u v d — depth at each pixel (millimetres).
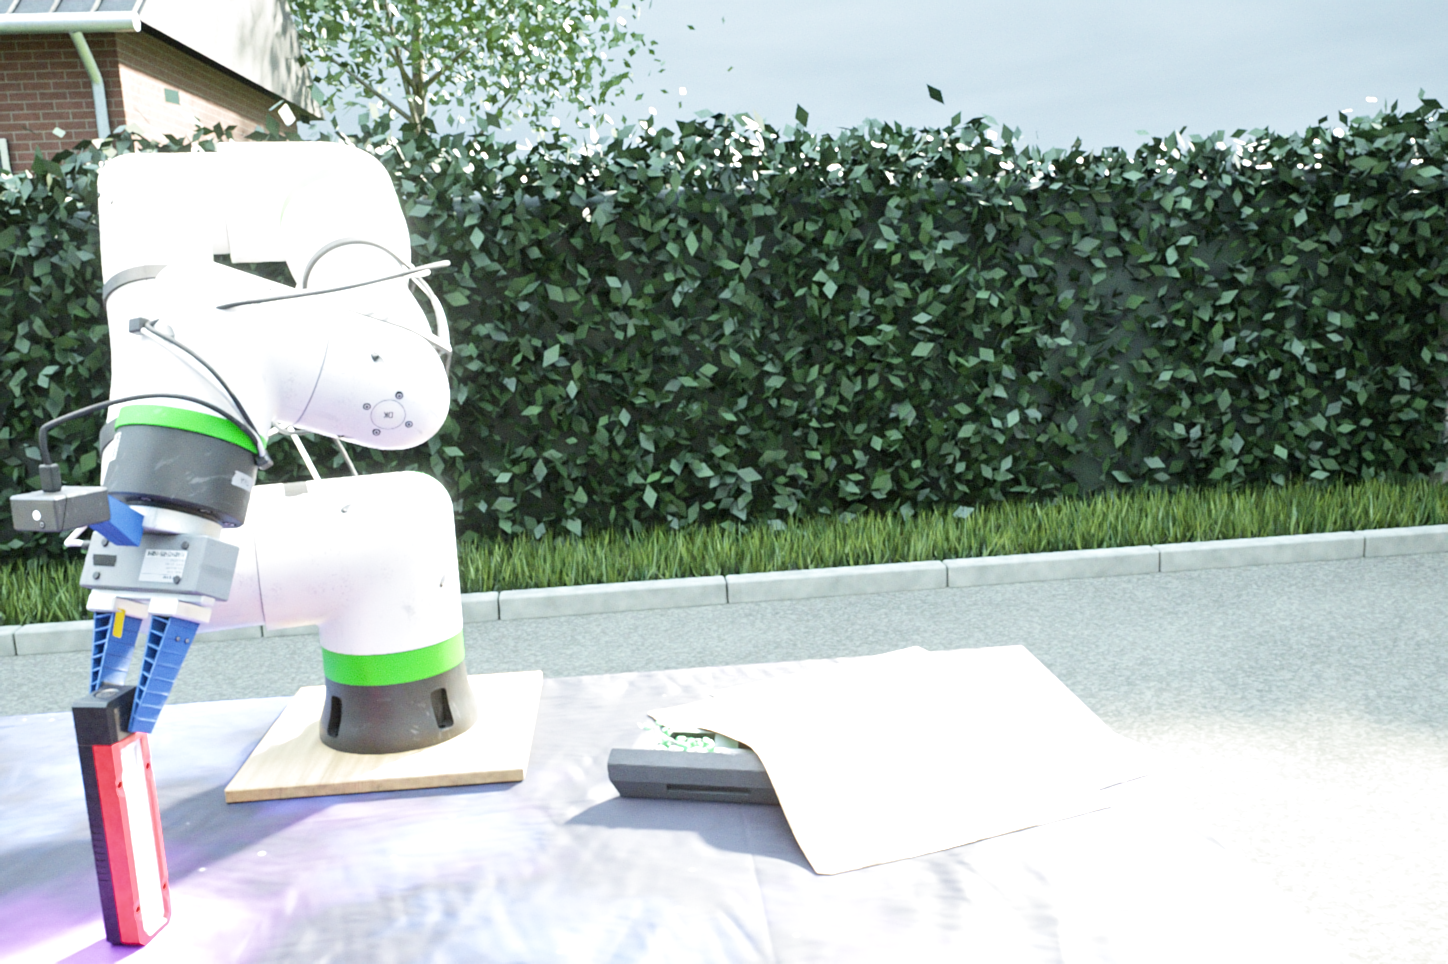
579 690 1328
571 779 1099
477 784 1098
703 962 805
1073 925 829
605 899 890
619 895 894
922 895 876
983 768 1079
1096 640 4183
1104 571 4972
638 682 1345
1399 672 3756
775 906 870
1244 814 2881
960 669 1335
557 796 1065
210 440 867
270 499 1110
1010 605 4633
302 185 1223
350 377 933
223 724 1273
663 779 1044
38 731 1277
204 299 883
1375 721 3391
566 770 1119
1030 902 860
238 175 1242
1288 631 4188
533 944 835
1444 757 3142
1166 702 3597
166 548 860
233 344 884
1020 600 4692
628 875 923
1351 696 3580
